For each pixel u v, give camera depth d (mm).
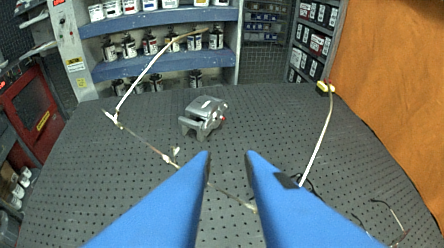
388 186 432
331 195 434
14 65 883
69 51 944
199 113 549
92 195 408
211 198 437
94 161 496
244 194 447
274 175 64
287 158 537
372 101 628
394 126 522
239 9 1058
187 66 1258
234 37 1252
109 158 511
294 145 579
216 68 1740
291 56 1731
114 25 947
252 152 95
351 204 406
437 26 265
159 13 979
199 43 1330
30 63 1092
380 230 331
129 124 636
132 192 433
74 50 953
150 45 1239
